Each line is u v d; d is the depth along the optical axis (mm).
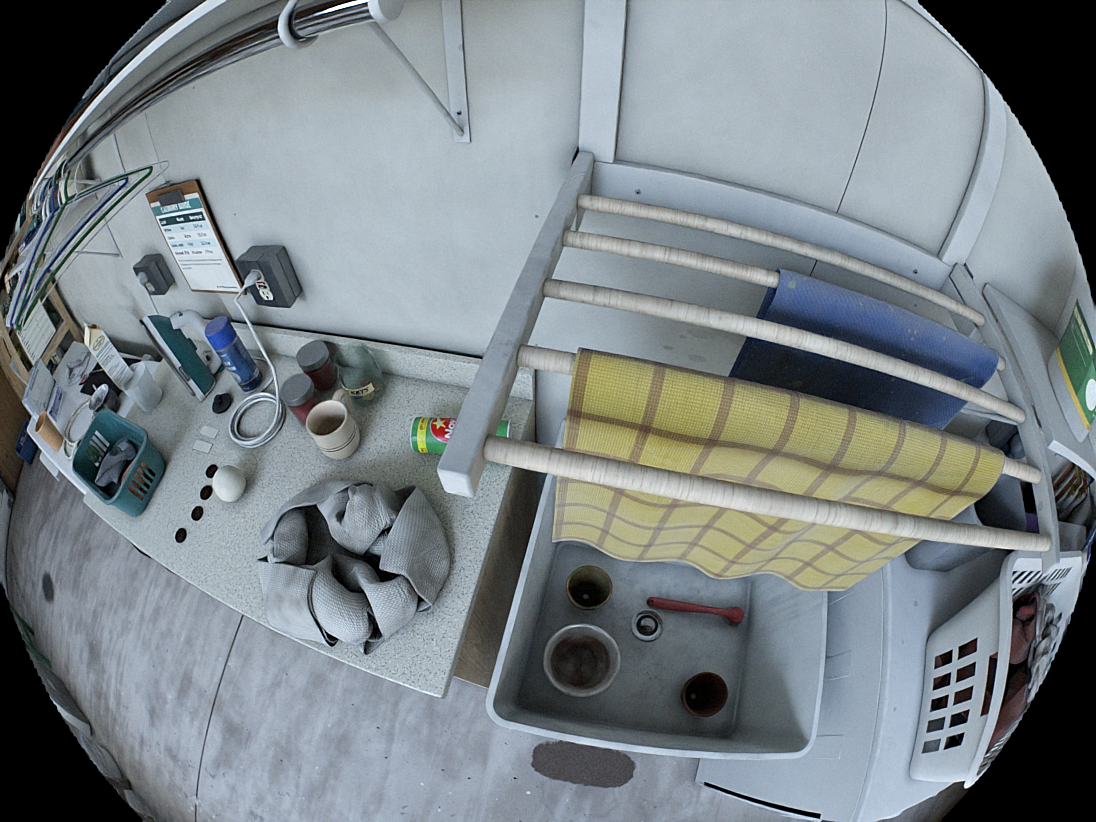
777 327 334
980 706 297
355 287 820
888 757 435
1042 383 328
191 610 1441
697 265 388
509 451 270
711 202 520
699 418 300
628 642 995
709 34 355
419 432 809
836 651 717
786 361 437
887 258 488
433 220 663
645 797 1142
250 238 756
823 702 686
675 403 299
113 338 1281
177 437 872
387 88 486
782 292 375
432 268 746
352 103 508
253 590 688
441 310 825
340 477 825
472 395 284
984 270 430
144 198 680
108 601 1378
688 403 297
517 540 1107
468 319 830
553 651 903
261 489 805
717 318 340
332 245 742
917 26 194
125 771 820
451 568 731
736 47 358
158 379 980
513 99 481
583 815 1112
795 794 608
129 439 855
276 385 888
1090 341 186
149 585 1471
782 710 700
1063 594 353
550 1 363
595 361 303
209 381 937
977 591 576
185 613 1428
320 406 808
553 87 459
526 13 381
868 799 395
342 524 681
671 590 1066
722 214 529
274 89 485
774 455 311
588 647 966
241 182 642
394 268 762
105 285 992
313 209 679
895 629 570
